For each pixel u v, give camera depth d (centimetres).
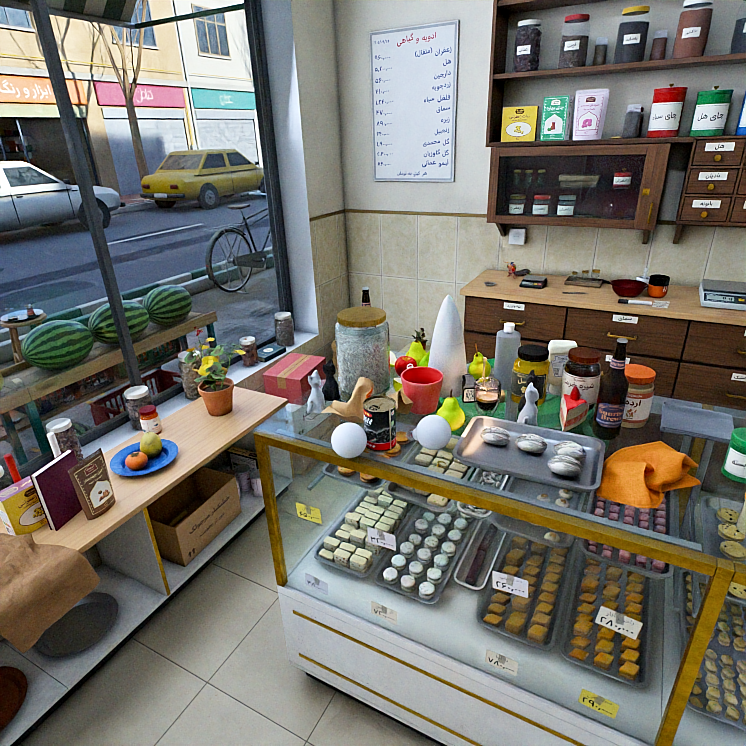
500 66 243.4
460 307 311.8
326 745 150.6
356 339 137.9
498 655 118.4
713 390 223.2
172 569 203.0
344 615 139.8
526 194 267.8
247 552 222.0
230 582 207.2
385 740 151.2
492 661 120.1
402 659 135.2
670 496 135.8
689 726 110.8
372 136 294.6
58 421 191.8
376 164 300.1
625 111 234.9
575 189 256.1
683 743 107.8
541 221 247.0
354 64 284.6
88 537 156.3
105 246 204.5
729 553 118.7
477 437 120.5
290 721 157.1
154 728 156.6
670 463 101.6
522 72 230.5
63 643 174.3
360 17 273.4
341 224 322.5
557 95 245.0
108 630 176.0
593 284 253.1
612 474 105.1
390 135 289.5
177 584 196.1
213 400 216.9
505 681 121.3
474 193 281.3
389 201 306.6
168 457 190.9
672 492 137.2
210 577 210.0
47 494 154.9
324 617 144.8
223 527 222.4
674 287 249.1
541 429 118.5
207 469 230.7
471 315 263.1
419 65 267.7
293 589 148.1
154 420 206.7
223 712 160.3
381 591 146.4
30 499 156.9
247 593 201.9
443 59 261.2
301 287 313.1
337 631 144.0
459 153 276.8
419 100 274.6
